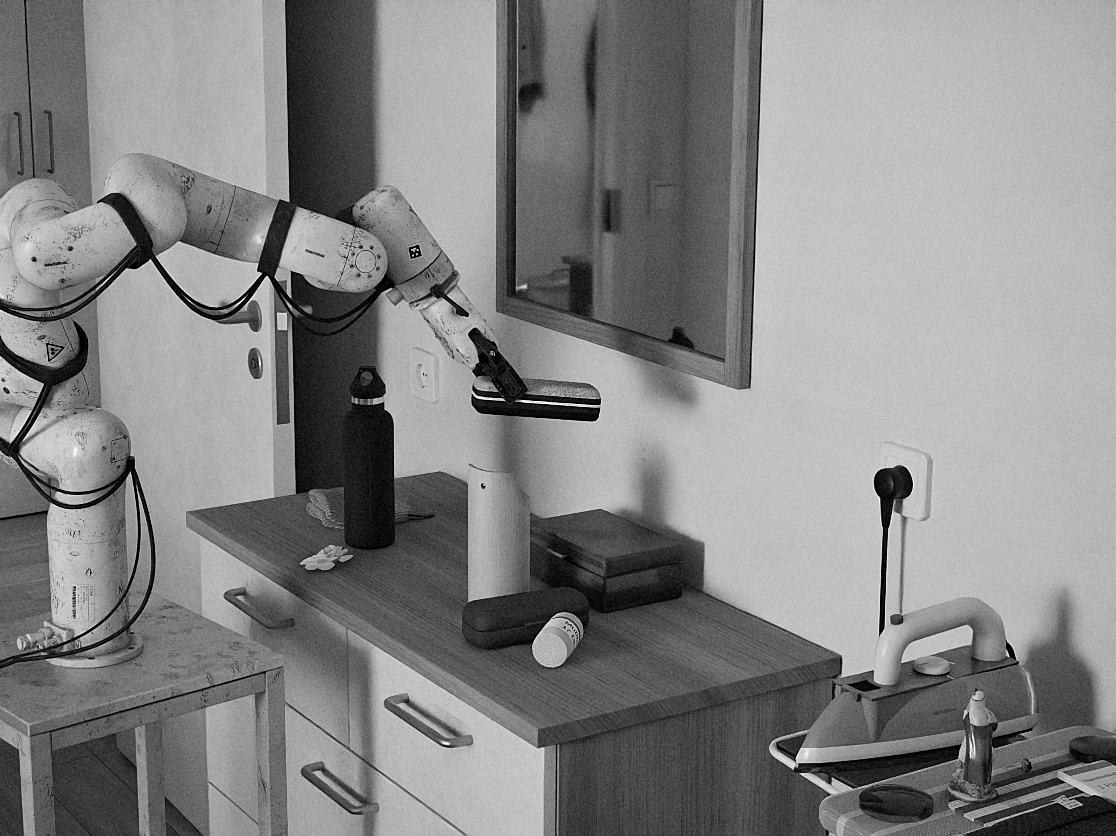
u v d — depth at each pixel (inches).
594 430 118.31
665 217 109.13
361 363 141.81
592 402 104.00
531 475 124.77
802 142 99.75
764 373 104.47
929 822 76.40
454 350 102.14
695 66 105.33
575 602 103.73
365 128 137.09
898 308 95.47
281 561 115.47
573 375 119.45
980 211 90.26
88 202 227.59
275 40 126.84
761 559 106.60
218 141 134.39
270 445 132.84
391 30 132.47
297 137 145.79
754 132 102.22
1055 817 75.45
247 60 128.74
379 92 134.85
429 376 133.06
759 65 101.54
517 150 120.63
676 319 109.44
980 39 88.98
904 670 84.91
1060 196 86.24
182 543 149.23
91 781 162.68
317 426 148.88
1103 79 83.52
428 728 99.98
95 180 156.40
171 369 146.97
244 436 136.51
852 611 100.97
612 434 116.80
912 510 95.74
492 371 101.95
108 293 156.87
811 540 102.96
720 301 106.02
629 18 109.63
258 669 101.73
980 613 85.17
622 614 107.47
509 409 103.33
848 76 96.38
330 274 96.13
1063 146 85.76
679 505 112.15
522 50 118.84
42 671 100.08
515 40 119.34
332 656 111.24
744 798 100.93
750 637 104.31
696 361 107.74
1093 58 83.82
